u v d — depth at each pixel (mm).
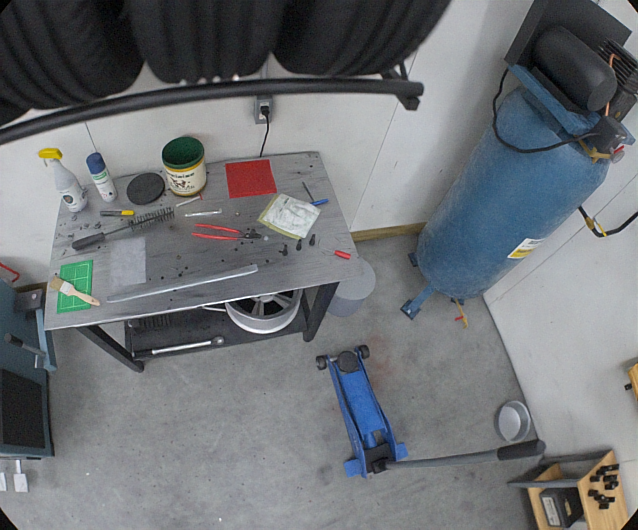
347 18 372
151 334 1548
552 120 889
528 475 1606
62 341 1597
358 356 1820
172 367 1672
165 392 1598
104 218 1087
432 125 1476
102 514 1190
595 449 1284
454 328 2060
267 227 1176
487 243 1336
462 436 1709
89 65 332
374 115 1347
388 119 1385
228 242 1122
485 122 1530
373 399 1624
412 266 2247
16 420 1022
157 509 1280
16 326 1251
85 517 1153
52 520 1082
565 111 791
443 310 2114
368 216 2026
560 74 769
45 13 228
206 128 1176
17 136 434
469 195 1313
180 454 1453
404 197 1950
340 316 1976
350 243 1198
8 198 1051
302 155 1386
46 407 1348
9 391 1037
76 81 351
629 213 1091
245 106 1146
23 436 1033
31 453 1072
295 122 1278
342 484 1506
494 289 2085
